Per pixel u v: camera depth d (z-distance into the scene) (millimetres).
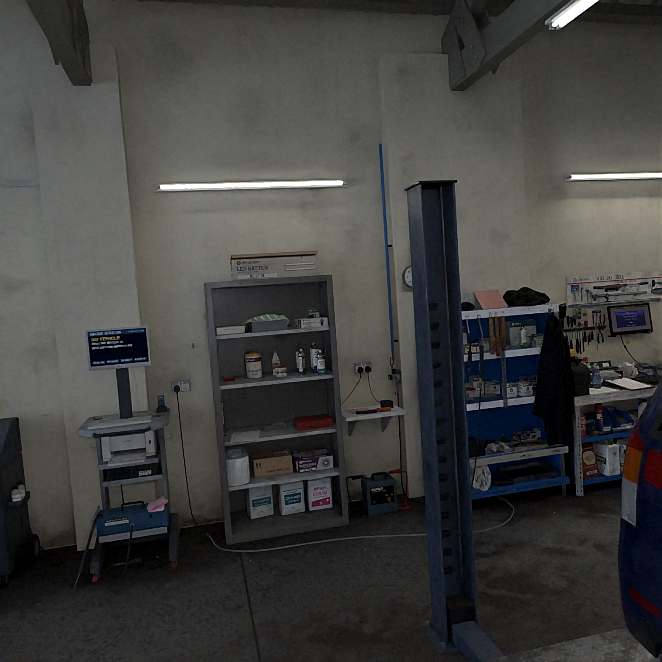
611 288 5509
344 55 4814
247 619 3312
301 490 4655
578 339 5447
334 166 4842
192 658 2988
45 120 4188
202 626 3273
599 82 5391
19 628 3381
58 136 4214
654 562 2144
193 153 4571
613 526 4192
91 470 4386
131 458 3992
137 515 3989
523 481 4739
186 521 4706
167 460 4645
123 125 4403
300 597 3511
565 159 5349
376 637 3059
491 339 4578
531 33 3857
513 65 5031
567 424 4662
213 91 4582
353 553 4046
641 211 5571
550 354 4625
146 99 4468
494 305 4638
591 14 5070
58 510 4472
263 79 4669
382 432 5064
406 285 4886
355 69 4842
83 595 3716
